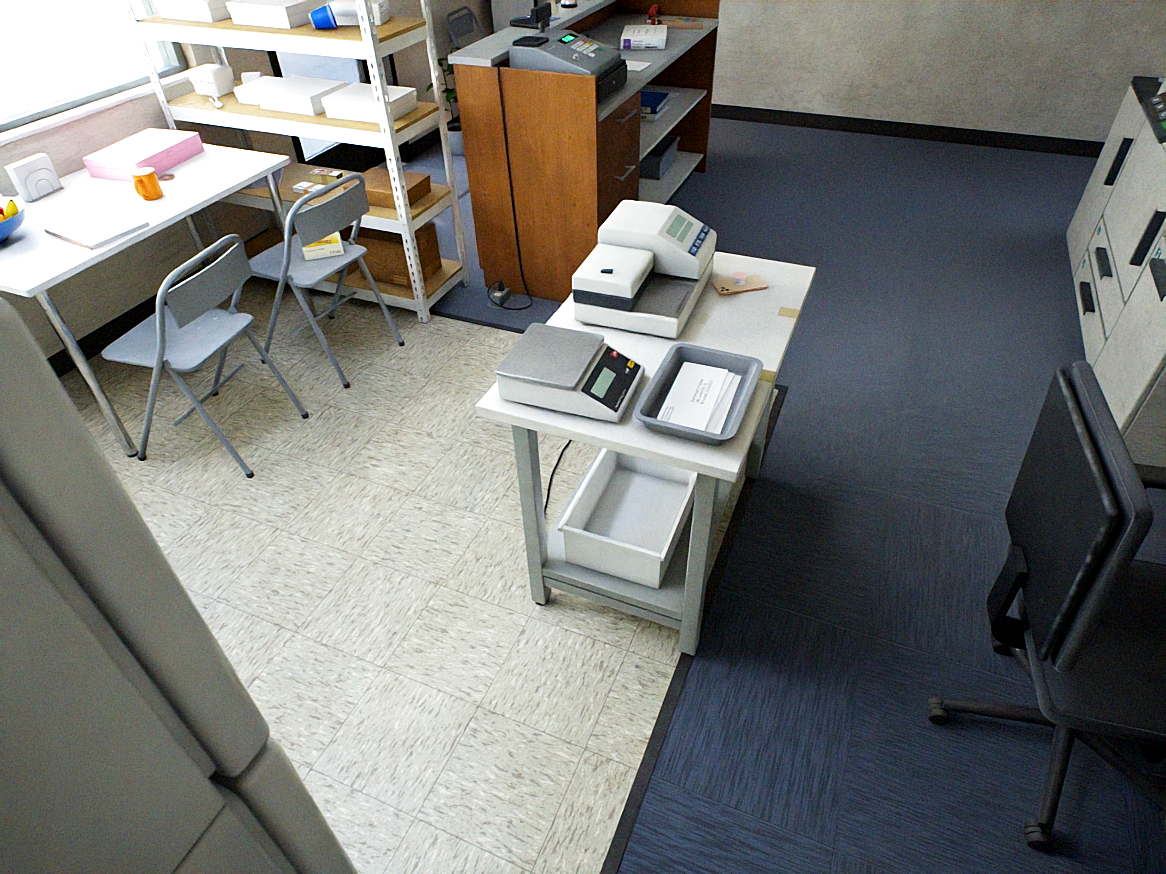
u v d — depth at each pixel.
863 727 1.865
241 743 0.618
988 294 3.475
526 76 2.895
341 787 1.781
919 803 1.721
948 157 4.813
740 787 1.759
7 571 0.400
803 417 2.812
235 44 2.866
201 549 2.375
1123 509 1.137
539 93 2.917
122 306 3.321
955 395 2.893
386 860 1.654
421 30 2.867
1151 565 1.660
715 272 2.092
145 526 0.479
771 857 1.640
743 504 2.467
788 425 2.778
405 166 4.923
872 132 5.169
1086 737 1.718
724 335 1.842
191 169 2.923
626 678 1.986
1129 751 1.802
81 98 3.003
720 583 2.221
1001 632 1.591
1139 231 2.690
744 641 2.065
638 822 1.703
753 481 2.550
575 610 2.159
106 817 0.504
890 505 2.450
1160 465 2.417
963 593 2.172
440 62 4.752
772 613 2.134
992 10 4.496
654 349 1.802
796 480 2.551
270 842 0.712
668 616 1.968
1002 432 2.718
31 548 0.422
